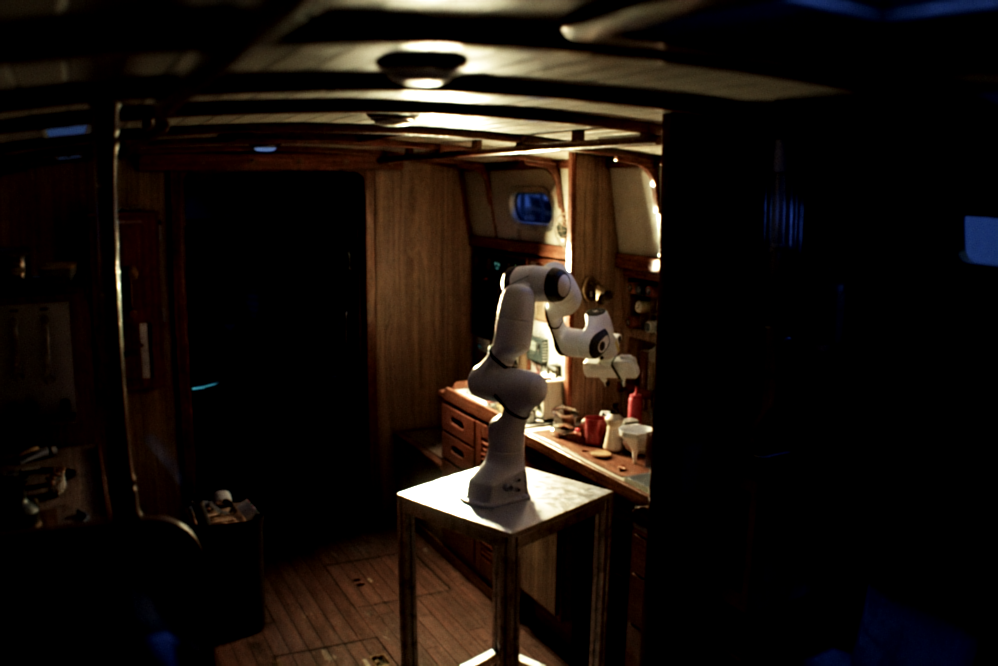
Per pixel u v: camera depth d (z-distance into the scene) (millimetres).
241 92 1396
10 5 656
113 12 761
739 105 1824
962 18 1061
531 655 3324
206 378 6942
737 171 2180
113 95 1300
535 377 2557
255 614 3411
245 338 6961
